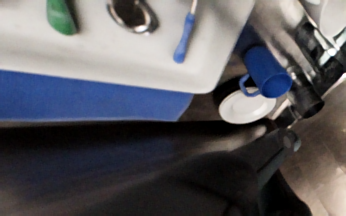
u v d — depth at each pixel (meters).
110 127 0.236
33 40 0.116
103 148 0.217
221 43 0.190
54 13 0.108
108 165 0.211
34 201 0.157
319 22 0.192
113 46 0.148
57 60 0.121
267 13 0.213
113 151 0.223
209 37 0.192
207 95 0.280
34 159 0.171
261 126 0.544
